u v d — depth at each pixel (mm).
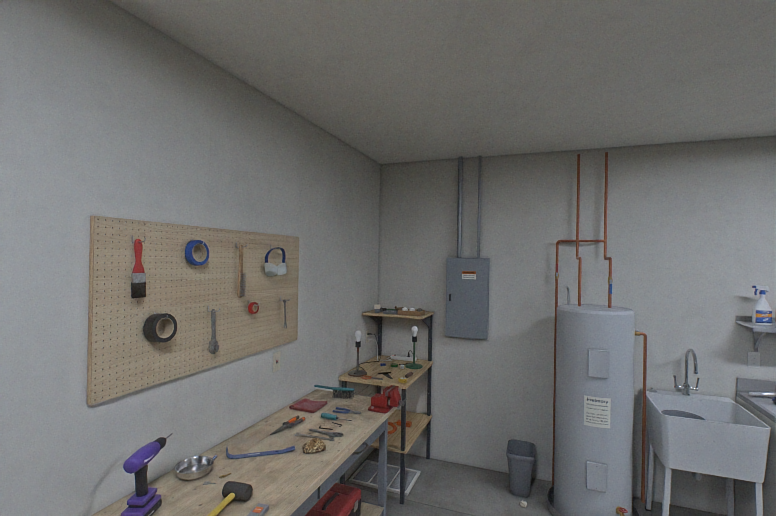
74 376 1385
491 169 3571
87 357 1422
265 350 2341
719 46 1718
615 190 3231
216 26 1633
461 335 3553
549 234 3400
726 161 2980
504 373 3518
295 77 2082
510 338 3503
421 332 3782
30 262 1261
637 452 3163
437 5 1474
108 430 1497
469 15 1531
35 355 1277
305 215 2714
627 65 1896
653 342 3131
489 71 1980
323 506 2263
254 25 1621
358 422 2294
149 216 1640
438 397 3720
